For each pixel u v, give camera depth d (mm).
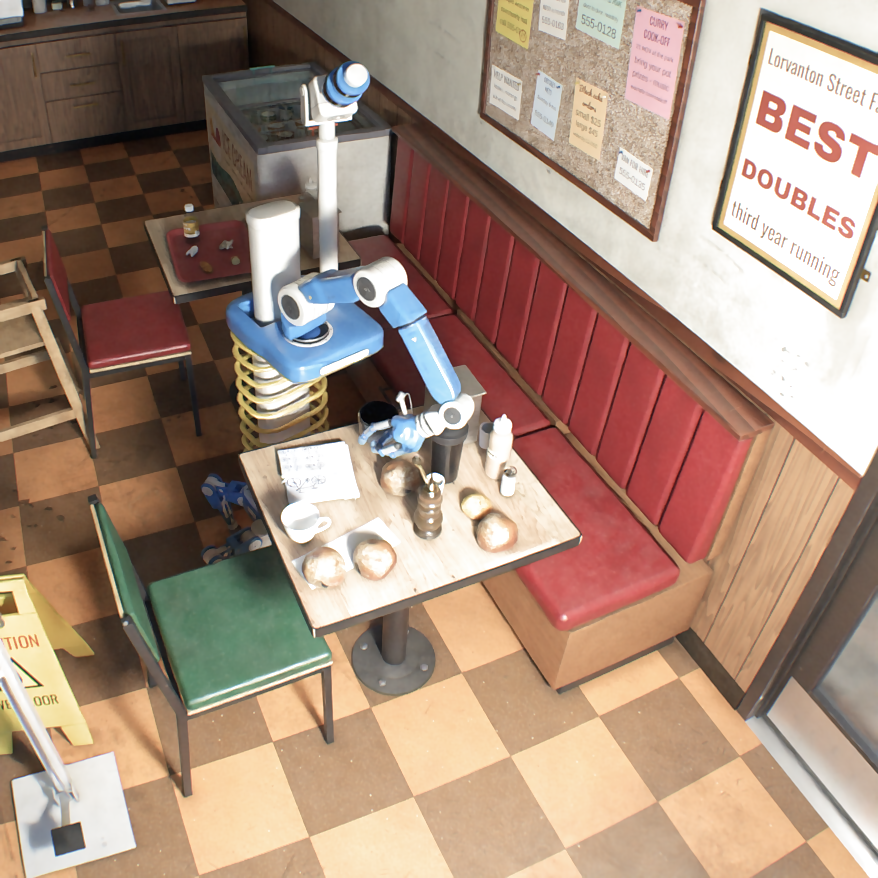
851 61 1583
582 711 2369
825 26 1635
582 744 2278
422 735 2309
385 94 3868
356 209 4010
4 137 5435
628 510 2452
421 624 2635
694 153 2099
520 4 2658
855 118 1606
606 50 2312
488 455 2129
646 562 2281
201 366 3739
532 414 2810
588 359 2567
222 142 4299
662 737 2287
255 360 2428
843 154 1655
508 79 2829
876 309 1669
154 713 2341
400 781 2189
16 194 5161
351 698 2408
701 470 2158
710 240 2112
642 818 2083
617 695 2411
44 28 5168
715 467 2106
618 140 2355
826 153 1696
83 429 3210
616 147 2371
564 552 2315
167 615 2108
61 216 4916
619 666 2489
